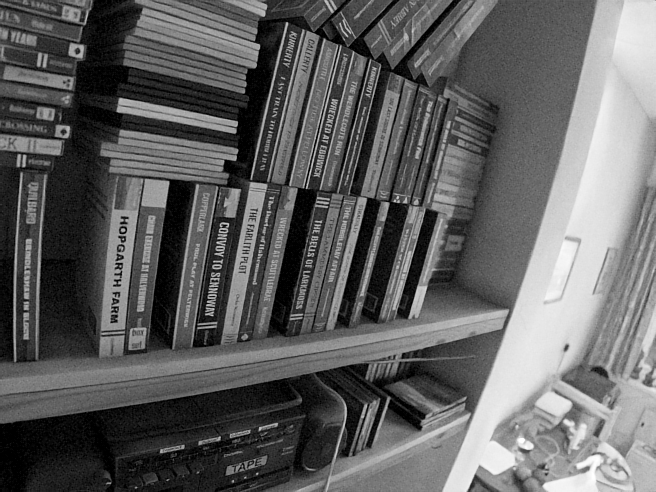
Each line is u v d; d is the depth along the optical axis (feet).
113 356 1.490
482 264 3.628
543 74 3.209
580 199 6.954
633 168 8.889
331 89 1.768
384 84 1.988
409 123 2.141
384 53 1.903
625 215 9.518
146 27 1.212
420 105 2.140
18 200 1.148
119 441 1.674
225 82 1.471
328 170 1.909
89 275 1.547
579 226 7.322
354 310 2.278
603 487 6.183
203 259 1.623
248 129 1.684
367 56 1.885
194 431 1.931
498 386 3.782
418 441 3.148
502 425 7.623
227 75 1.472
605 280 9.823
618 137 7.519
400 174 2.206
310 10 1.581
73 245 2.233
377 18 1.822
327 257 2.038
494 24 3.502
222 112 1.523
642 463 8.896
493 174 3.555
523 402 8.466
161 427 1.810
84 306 1.610
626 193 9.024
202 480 1.970
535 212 3.292
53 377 1.290
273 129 1.660
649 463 8.785
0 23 0.977
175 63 1.328
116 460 1.637
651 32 4.840
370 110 2.049
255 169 1.668
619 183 8.388
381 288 2.443
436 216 2.511
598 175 7.273
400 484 4.186
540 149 3.253
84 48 1.146
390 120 2.058
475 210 3.680
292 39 1.578
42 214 1.207
